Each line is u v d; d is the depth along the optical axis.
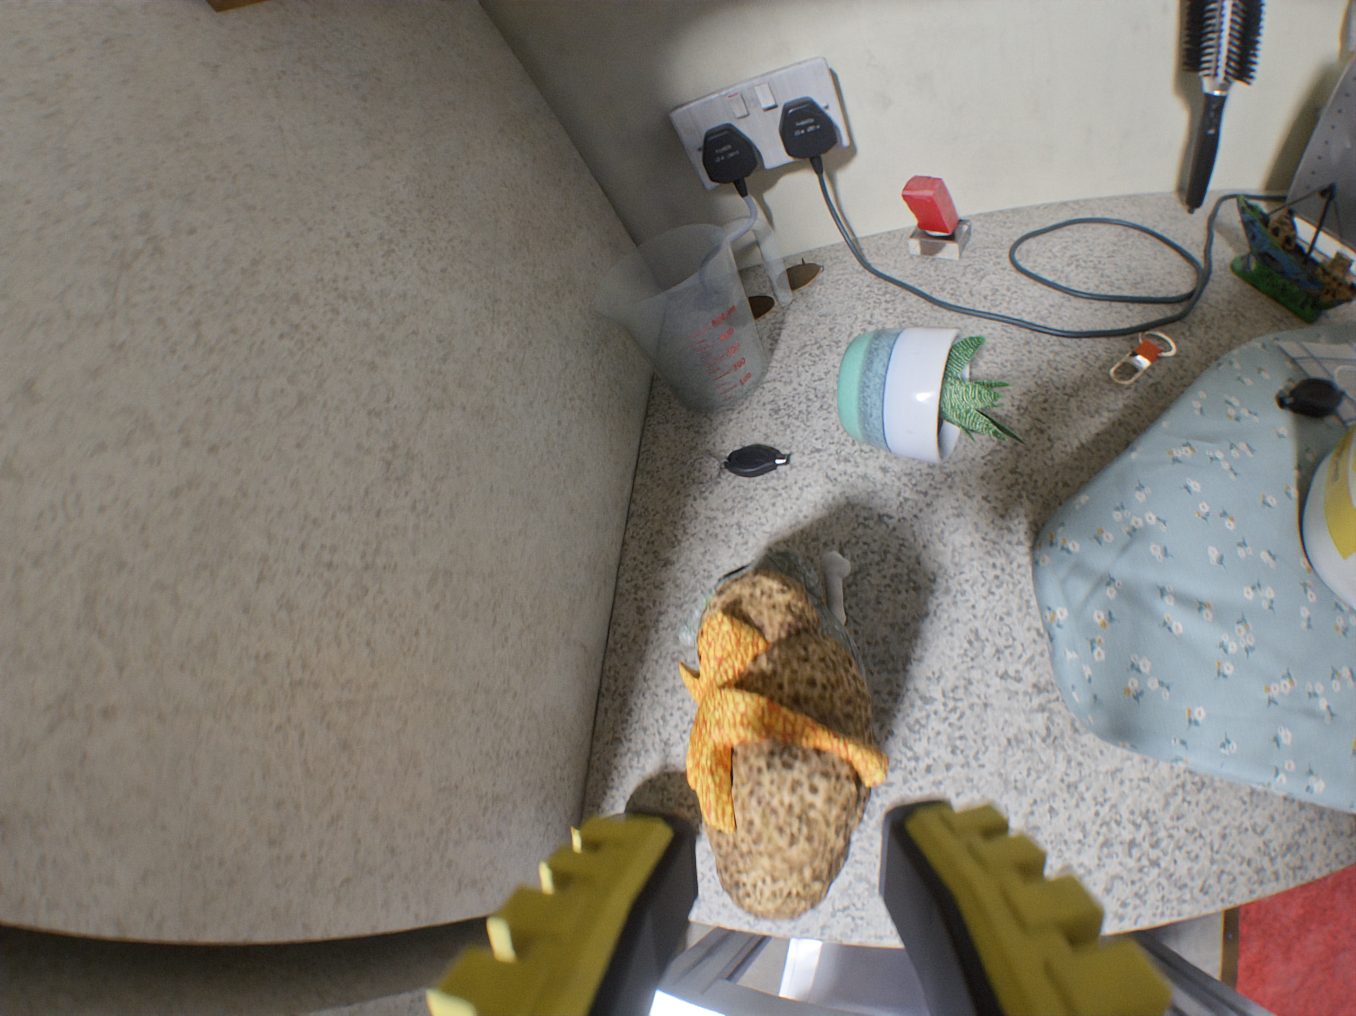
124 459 0.079
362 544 0.158
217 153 0.095
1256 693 0.086
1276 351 0.125
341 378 0.155
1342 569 0.069
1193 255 0.220
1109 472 0.161
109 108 0.052
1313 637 0.077
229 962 0.080
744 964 0.291
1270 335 0.130
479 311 0.234
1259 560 0.104
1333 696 0.063
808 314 0.385
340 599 0.145
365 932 0.110
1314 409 0.099
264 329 0.124
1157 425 0.156
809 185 0.381
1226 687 0.095
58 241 0.052
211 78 0.083
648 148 0.365
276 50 0.104
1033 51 0.211
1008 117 0.271
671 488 0.347
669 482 0.352
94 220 0.061
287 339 0.133
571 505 0.293
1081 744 0.149
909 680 0.207
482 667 0.204
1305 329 0.115
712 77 0.299
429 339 0.200
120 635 0.073
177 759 0.079
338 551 0.148
